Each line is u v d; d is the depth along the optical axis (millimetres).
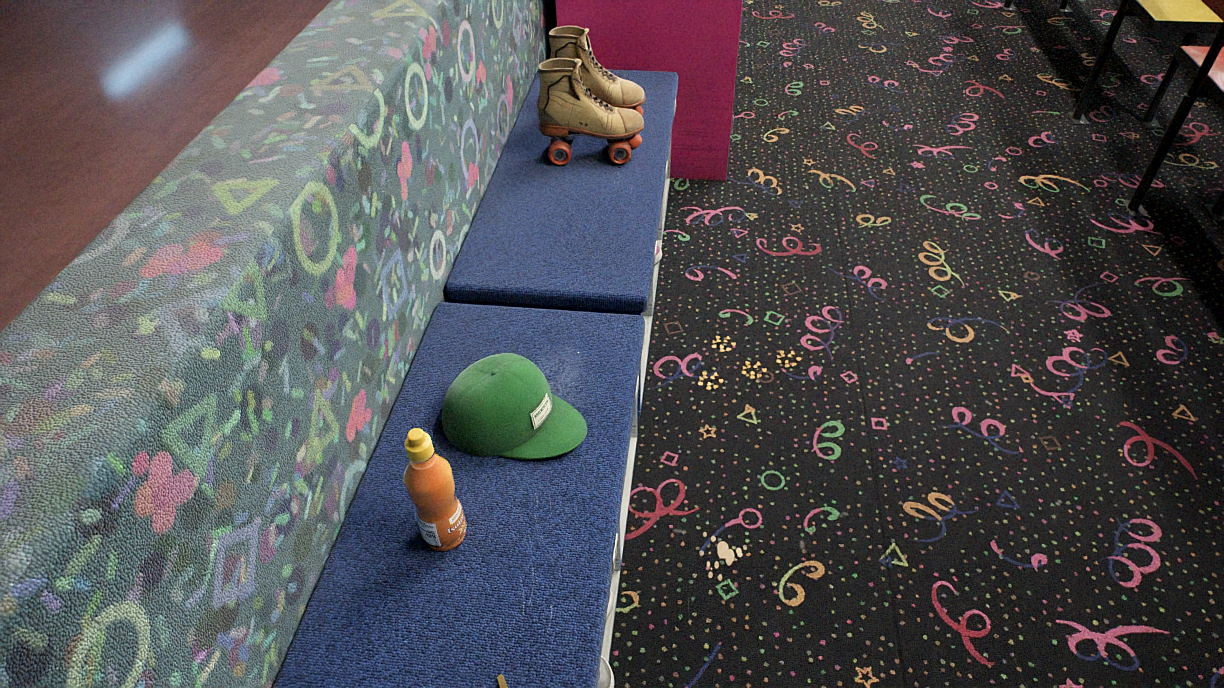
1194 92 2240
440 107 1530
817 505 1732
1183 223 2471
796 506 1731
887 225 2485
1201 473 1780
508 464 1275
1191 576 1597
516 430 1261
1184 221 2479
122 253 933
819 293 2251
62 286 890
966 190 2622
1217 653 1482
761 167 2743
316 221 1068
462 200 1712
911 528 1687
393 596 1110
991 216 2513
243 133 1138
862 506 1729
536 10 2293
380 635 1069
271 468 996
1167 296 2221
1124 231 2445
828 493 1755
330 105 1197
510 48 2029
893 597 1572
